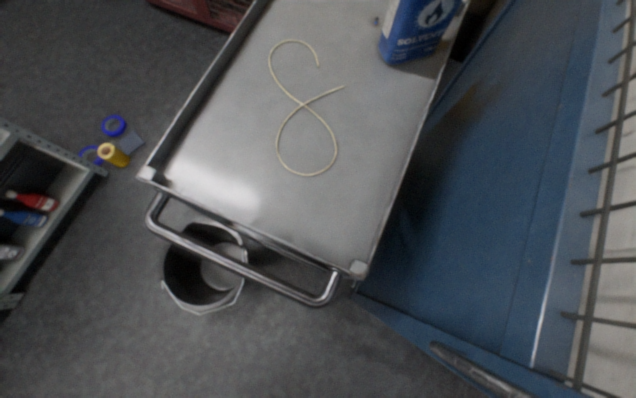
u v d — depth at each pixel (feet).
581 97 0.964
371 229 1.438
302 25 1.789
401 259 2.433
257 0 1.722
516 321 0.825
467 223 1.496
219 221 2.443
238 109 1.614
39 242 3.816
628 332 0.764
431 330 1.301
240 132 1.574
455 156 2.171
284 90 1.641
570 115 0.981
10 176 3.509
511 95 1.625
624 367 0.737
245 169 1.515
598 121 0.918
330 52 1.735
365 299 2.959
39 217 3.748
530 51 1.622
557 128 1.021
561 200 0.855
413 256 2.149
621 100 0.844
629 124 1.042
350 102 1.639
